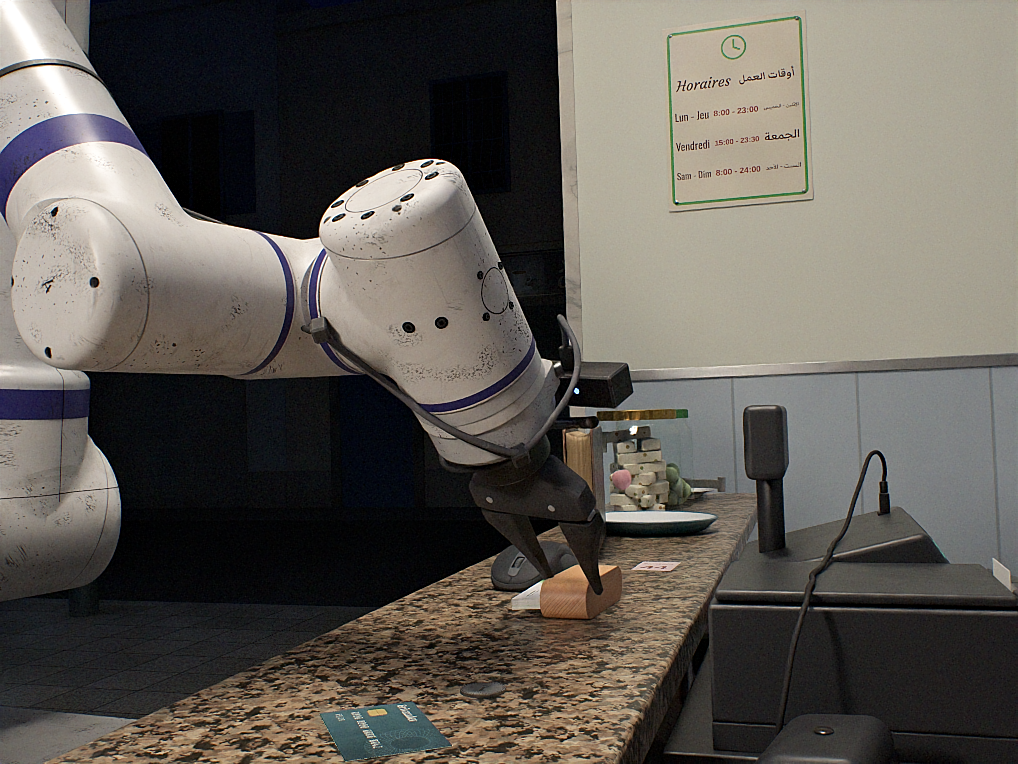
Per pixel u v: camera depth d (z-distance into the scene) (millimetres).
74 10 930
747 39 2101
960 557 1960
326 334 647
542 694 585
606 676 621
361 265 602
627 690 588
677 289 2134
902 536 704
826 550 737
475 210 627
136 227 565
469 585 980
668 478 1700
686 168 2131
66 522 929
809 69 2067
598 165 2190
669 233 2142
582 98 2205
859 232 2030
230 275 609
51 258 562
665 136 2150
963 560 1959
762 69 2090
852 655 581
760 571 672
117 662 4774
